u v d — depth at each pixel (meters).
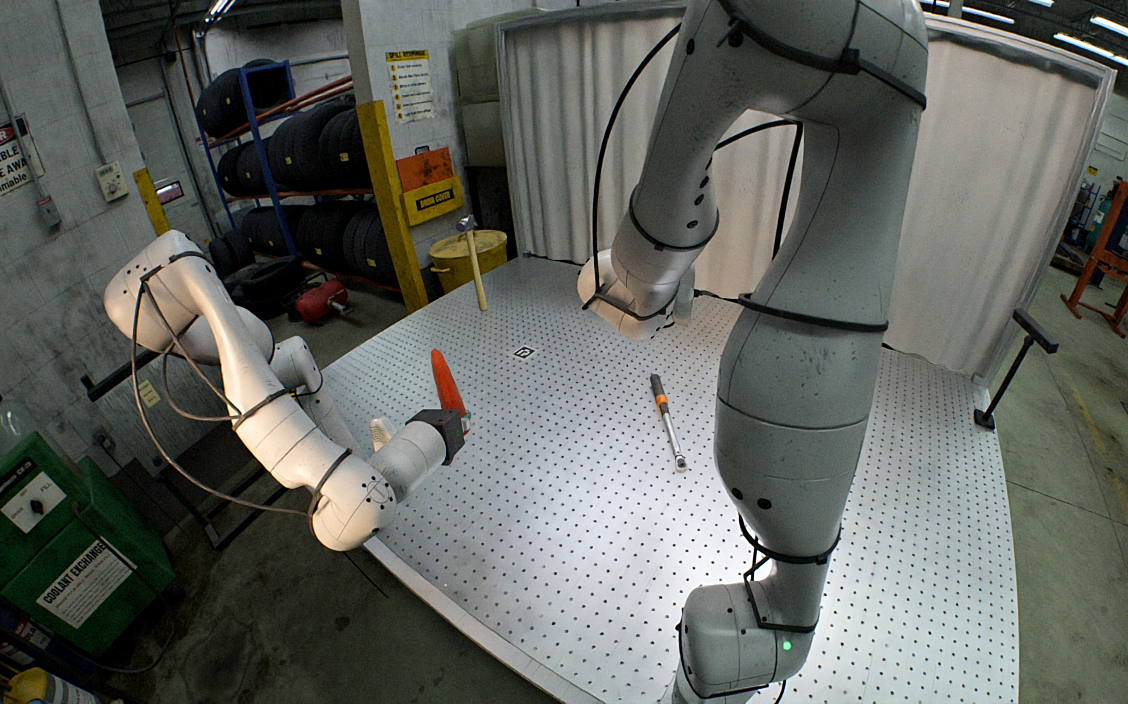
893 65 0.141
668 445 0.924
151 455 1.024
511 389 1.053
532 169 1.510
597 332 1.271
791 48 0.128
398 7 1.507
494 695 1.092
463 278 2.311
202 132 3.028
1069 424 2.145
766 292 0.216
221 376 1.264
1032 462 1.887
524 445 0.908
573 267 1.658
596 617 0.630
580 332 1.269
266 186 2.891
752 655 0.295
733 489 0.242
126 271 0.209
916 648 0.581
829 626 0.621
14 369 0.565
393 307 2.943
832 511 0.234
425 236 2.372
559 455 0.890
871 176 0.177
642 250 0.313
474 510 0.771
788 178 0.240
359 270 2.794
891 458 0.910
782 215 0.249
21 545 0.471
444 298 1.452
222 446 1.528
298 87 5.342
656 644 0.601
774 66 0.138
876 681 0.547
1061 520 1.588
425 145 2.097
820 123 0.184
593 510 0.788
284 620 1.143
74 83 0.471
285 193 2.897
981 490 0.835
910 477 0.867
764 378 0.205
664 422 0.979
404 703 1.027
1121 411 2.289
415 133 2.000
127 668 0.800
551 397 1.034
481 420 0.962
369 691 1.032
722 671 0.293
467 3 1.836
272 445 0.314
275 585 1.236
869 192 0.179
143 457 0.992
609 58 1.125
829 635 0.610
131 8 1.950
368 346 1.204
